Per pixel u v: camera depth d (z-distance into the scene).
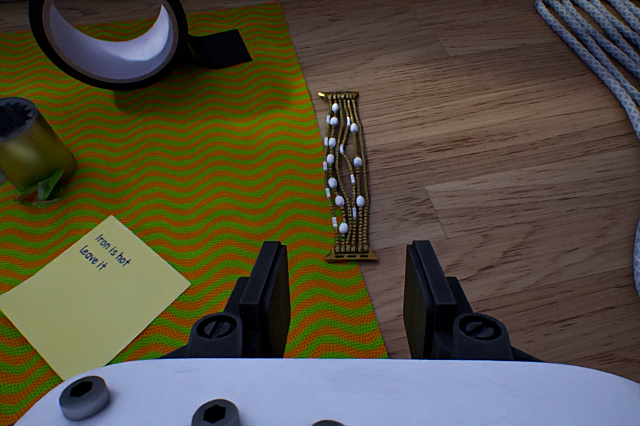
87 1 0.407
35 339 0.223
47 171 0.269
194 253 0.256
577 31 0.374
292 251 0.257
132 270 0.249
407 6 0.403
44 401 0.063
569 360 0.223
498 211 0.274
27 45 0.368
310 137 0.308
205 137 0.308
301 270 0.250
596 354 0.224
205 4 0.404
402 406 0.059
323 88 0.339
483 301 0.241
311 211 0.273
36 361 0.221
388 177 0.290
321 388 0.062
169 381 0.065
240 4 0.404
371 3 0.405
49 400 0.063
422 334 0.111
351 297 0.241
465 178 0.289
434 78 0.346
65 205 0.273
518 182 0.287
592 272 0.251
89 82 0.317
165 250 0.257
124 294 0.241
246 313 0.107
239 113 0.322
